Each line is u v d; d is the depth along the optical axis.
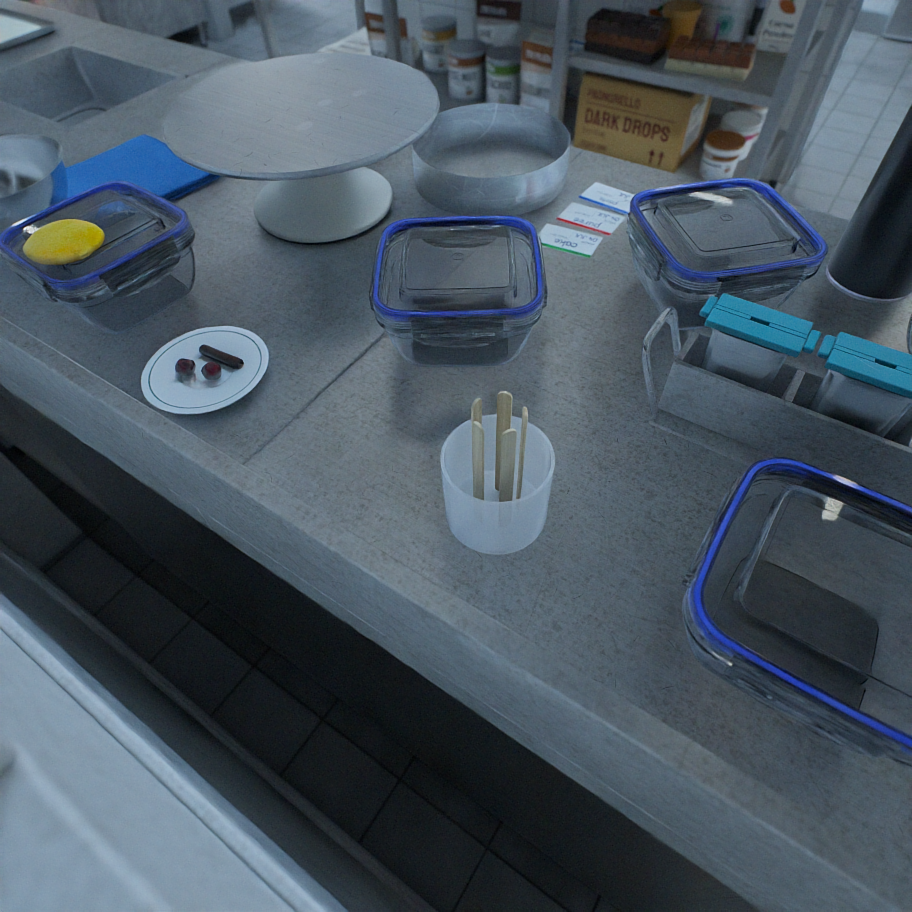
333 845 0.811
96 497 1.231
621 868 0.709
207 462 0.386
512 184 0.702
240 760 0.950
